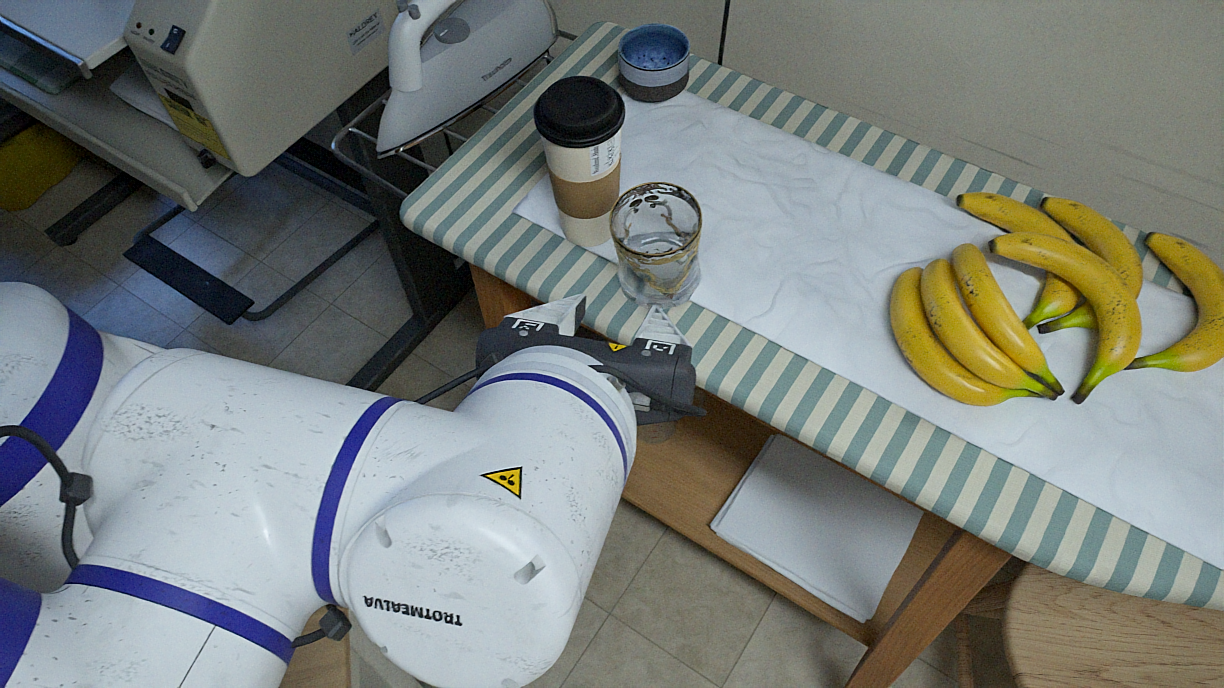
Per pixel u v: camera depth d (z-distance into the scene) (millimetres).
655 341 585
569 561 367
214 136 1178
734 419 1478
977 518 735
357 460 381
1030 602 1119
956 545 836
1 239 2141
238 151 1195
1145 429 770
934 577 906
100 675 331
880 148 980
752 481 1374
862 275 876
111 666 334
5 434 341
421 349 1915
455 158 995
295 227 2129
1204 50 847
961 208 921
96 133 1430
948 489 749
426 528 349
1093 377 783
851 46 1072
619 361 539
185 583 354
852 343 832
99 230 2146
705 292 872
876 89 1095
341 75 1291
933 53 1015
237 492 377
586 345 555
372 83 1425
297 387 412
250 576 369
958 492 747
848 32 1060
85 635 338
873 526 1325
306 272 2048
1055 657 1081
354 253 2076
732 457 1438
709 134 997
